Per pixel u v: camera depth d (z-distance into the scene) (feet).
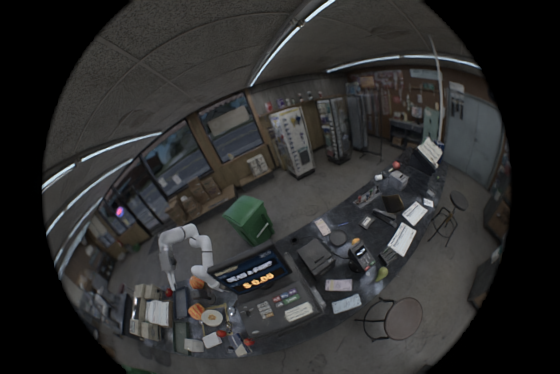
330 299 1.699
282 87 10.134
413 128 6.728
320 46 3.718
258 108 10.439
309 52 4.442
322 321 1.410
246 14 1.131
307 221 7.339
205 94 6.102
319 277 2.049
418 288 2.084
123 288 2.906
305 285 1.816
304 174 10.906
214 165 11.347
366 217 2.698
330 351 1.921
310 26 1.992
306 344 2.442
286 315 1.399
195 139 9.785
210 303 2.087
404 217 2.206
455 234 2.080
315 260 2.065
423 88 4.012
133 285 5.457
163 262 1.378
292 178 11.484
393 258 1.635
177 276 6.289
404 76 5.176
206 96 6.598
